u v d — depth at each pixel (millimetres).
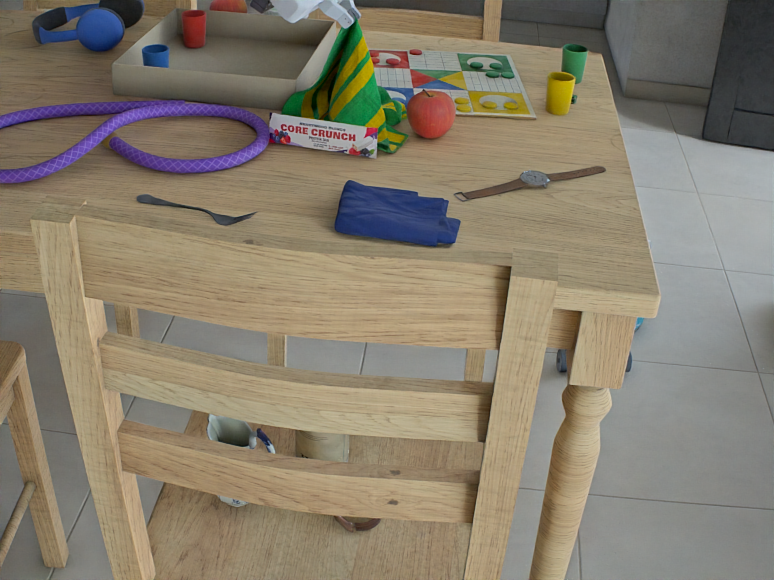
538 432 2024
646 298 1080
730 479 1923
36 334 2211
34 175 1218
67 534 1715
